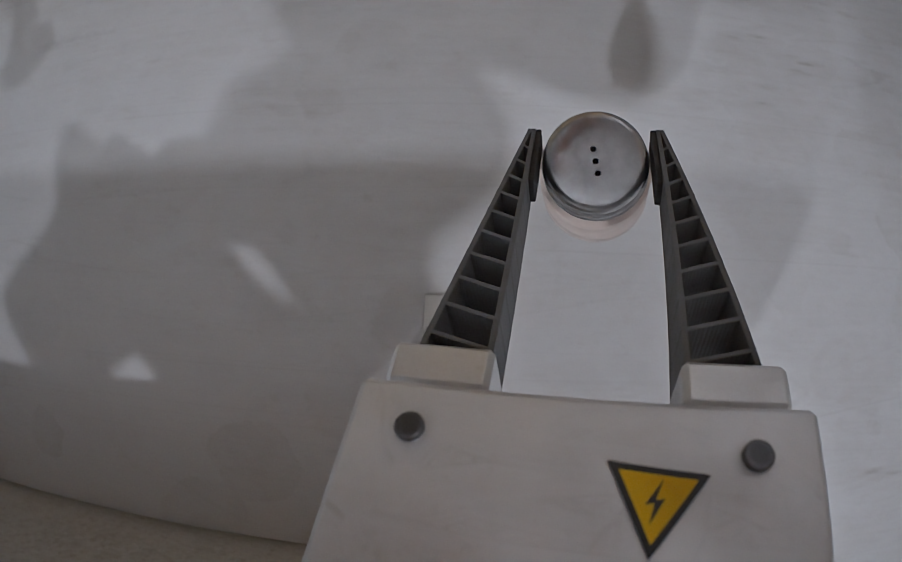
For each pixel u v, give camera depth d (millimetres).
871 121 370
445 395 104
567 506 85
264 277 383
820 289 357
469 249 152
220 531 358
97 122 412
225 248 388
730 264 364
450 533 86
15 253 402
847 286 355
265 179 393
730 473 82
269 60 407
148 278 389
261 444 368
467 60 396
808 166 369
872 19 382
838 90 375
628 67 388
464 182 383
